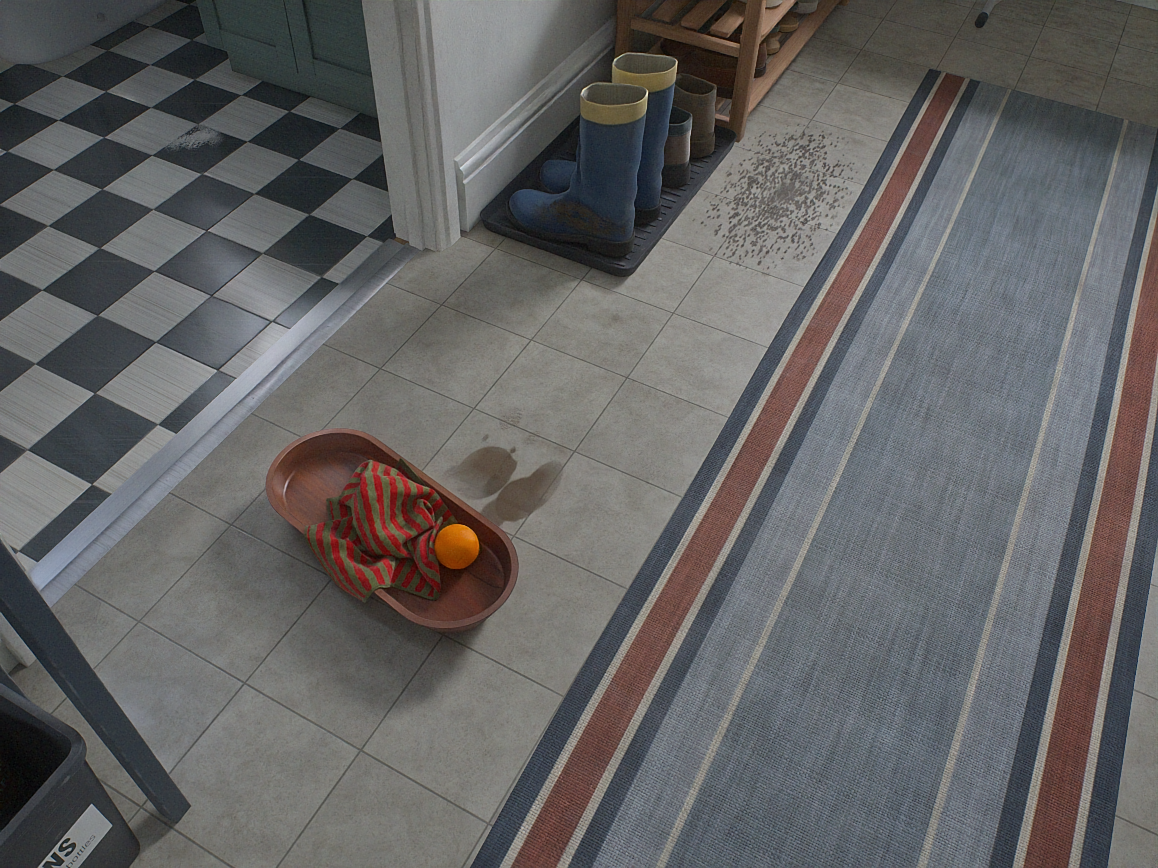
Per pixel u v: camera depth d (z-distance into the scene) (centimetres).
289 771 129.8
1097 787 129.5
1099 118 240.2
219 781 128.7
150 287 192.9
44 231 204.1
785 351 183.7
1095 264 202.3
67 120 232.2
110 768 129.6
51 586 147.5
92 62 250.4
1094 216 213.3
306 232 205.1
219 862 121.9
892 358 182.8
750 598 148.1
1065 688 138.9
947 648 143.0
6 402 172.1
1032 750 132.8
